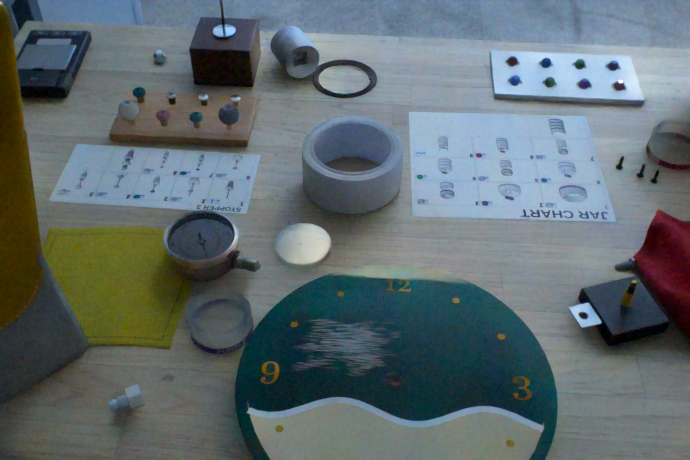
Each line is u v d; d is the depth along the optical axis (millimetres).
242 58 918
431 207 805
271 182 831
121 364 672
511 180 834
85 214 796
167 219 792
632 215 800
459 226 788
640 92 932
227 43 921
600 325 692
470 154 863
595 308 697
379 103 926
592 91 933
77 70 958
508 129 893
